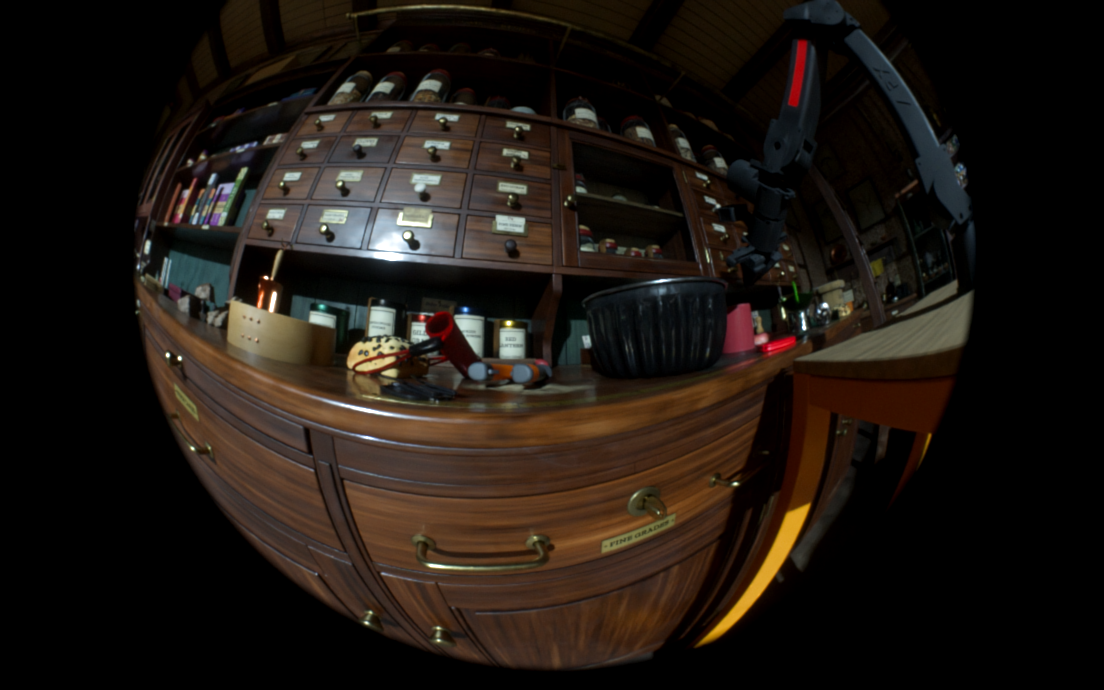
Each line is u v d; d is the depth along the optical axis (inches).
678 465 6.80
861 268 22.94
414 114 22.58
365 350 9.22
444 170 21.30
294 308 19.10
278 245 13.92
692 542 5.28
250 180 19.77
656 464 6.67
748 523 5.96
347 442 4.37
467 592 2.72
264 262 15.59
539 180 23.86
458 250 19.28
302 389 3.83
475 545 4.07
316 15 25.89
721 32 44.78
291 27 23.62
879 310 17.95
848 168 52.81
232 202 13.66
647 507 5.65
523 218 21.81
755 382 7.91
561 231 22.68
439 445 4.62
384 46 29.39
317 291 20.90
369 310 18.88
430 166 21.02
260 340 5.08
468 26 32.27
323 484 3.31
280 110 19.39
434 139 22.15
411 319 20.01
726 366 9.98
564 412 5.84
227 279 15.10
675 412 6.52
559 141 26.63
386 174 19.46
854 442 12.94
